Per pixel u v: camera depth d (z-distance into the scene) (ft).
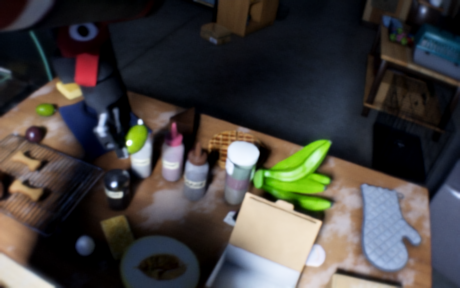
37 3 0.729
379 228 3.069
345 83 11.588
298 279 2.709
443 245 4.916
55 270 2.486
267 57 12.262
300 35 14.243
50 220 2.712
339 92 11.067
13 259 2.538
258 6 13.450
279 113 9.740
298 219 2.506
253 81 10.877
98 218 2.917
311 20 15.876
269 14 13.890
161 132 3.867
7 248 2.540
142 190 3.219
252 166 2.960
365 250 2.910
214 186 3.366
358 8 18.775
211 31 12.400
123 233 2.729
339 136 9.287
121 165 3.421
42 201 2.955
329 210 3.298
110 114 2.045
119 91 2.009
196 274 2.463
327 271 2.787
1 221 2.719
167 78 10.435
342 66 12.557
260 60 12.017
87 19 1.022
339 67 12.455
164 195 3.208
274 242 2.550
